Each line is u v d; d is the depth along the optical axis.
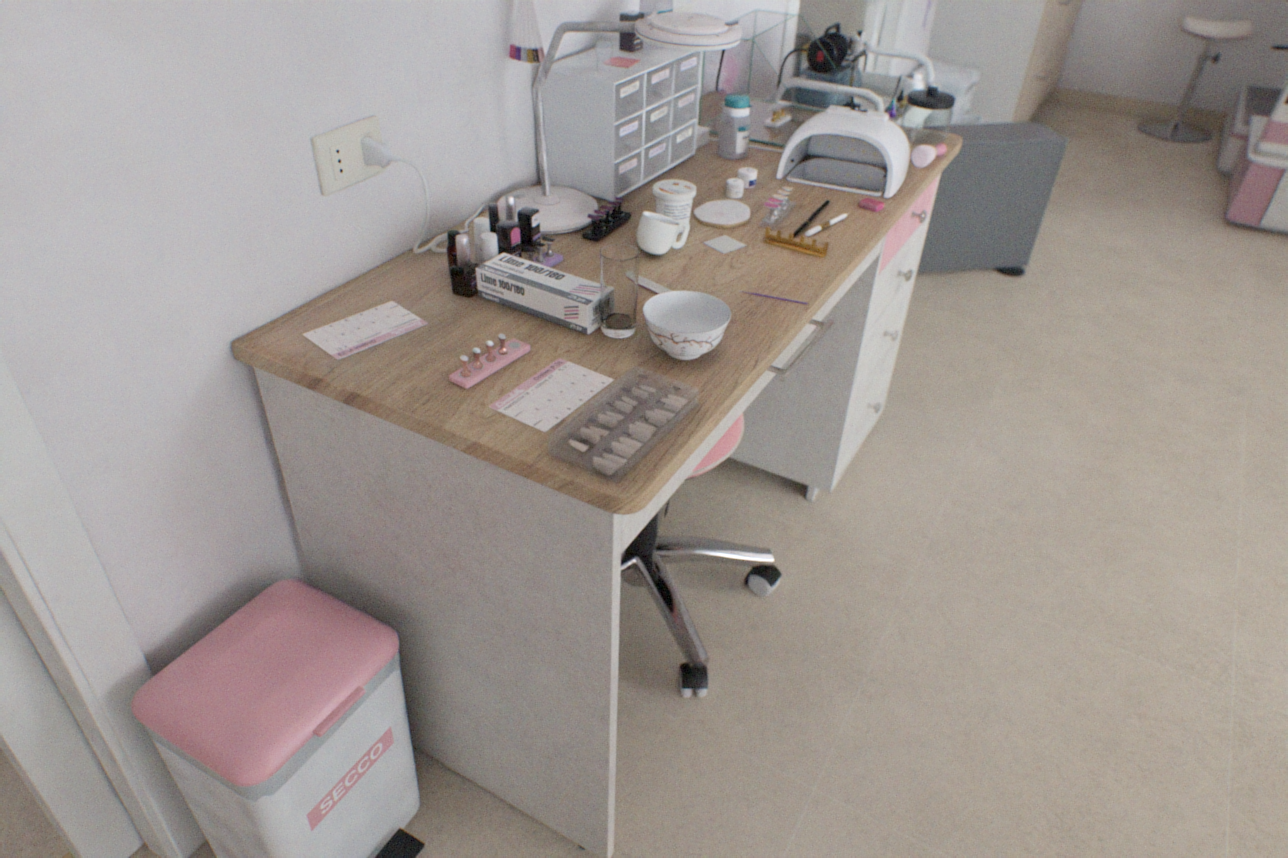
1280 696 1.680
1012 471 2.203
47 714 1.157
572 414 1.030
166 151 0.986
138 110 0.946
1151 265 3.182
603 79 1.438
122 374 1.026
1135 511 2.095
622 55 1.563
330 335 1.154
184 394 1.107
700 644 1.606
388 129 1.260
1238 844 1.443
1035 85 3.958
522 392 1.062
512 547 1.073
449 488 1.077
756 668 1.691
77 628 1.070
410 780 1.379
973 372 2.571
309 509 1.281
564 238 1.421
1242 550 1.999
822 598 1.841
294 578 1.391
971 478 2.176
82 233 0.936
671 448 0.984
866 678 1.680
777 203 1.480
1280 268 3.186
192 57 0.978
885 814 1.461
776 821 1.445
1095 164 4.019
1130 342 2.735
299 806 1.140
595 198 1.558
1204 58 4.194
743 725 1.589
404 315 1.202
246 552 1.284
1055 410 2.425
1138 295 2.991
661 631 1.757
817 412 1.938
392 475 1.126
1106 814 1.475
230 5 0.998
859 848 1.414
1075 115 4.609
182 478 1.145
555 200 1.468
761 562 1.795
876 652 1.731
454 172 1.411
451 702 1.367
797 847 1.412
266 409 1.198
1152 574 1.928
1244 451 2.299
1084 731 1.603
